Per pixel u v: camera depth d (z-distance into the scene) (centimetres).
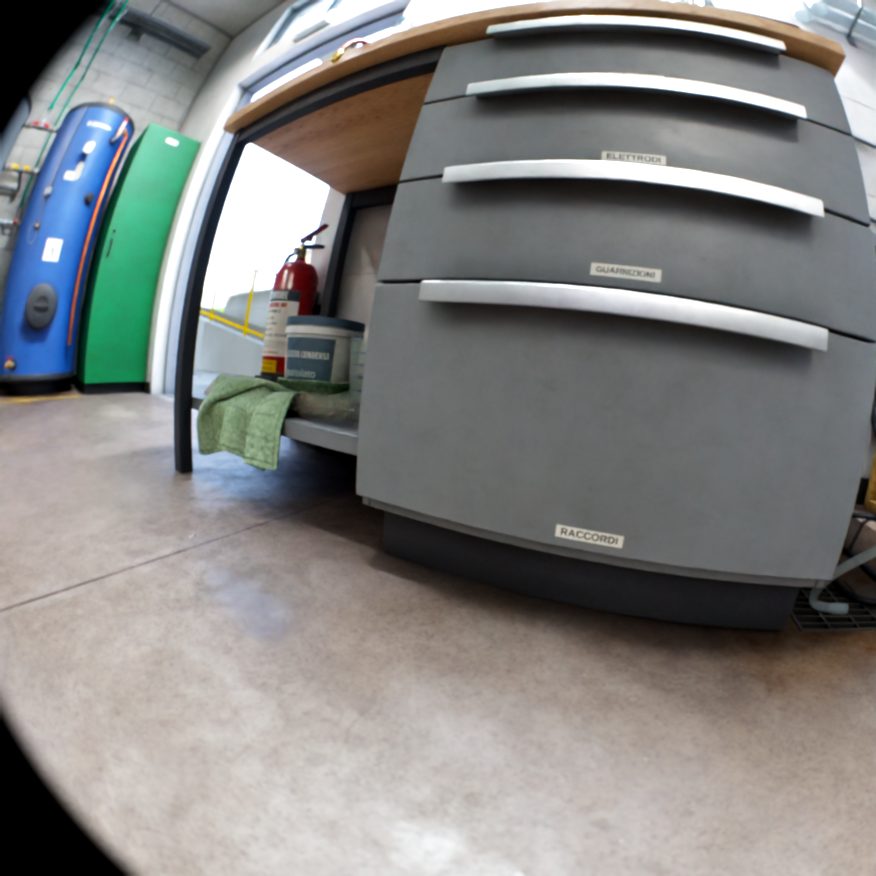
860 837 7.6
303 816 12.4
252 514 57.3
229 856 5.9
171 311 165.7
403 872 10.6
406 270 45.1
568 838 15.2
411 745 22.5
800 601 52.2
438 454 45.6
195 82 146.4
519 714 28.4
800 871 7.4
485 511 44.7
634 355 39.3
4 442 29.2
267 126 53.5
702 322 34.1
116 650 16.3
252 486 70.2
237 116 51.5
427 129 43.2
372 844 12.2
